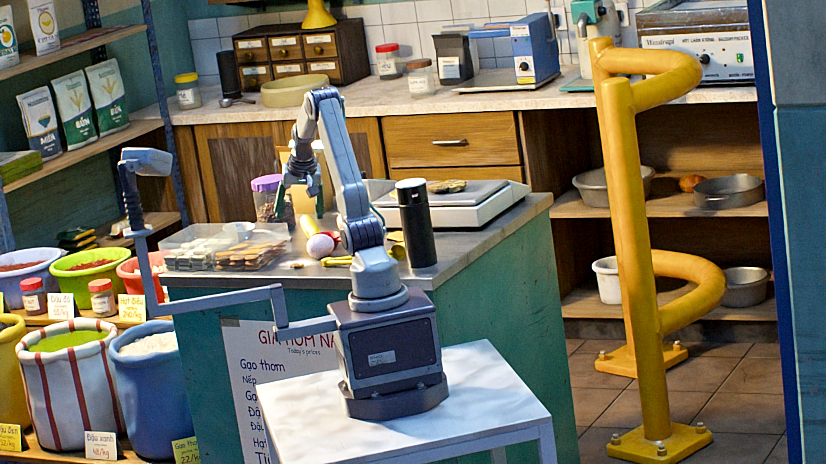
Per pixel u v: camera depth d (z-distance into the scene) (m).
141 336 4.591
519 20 5.688
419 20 6.314
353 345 3.428
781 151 3.122
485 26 5.859
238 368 4.168
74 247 5.885
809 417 3.253
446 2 6.240
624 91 4.501
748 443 4.734
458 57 5.960
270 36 6.423
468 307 4.002
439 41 5.996
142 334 4.592
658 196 5.704
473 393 3.537
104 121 6.050
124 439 4.642
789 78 3.073
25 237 5.942
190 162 6.300
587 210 5.662
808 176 3.112
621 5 5.916
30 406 4.621
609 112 4.523
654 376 4.704
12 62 5.576
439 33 6.127
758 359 5.365
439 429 3.369
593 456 4.823
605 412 5.134
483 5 6.174
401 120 5.826
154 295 3.404
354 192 3.499
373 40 6.429
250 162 6.167
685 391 5.202
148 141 6.363
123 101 6.126
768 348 5.447
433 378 3.486
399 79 6.289
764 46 3.186
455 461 3.952
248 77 6.488
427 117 5.775
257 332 4.107
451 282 3.926
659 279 5.973
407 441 3.332
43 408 4.569
